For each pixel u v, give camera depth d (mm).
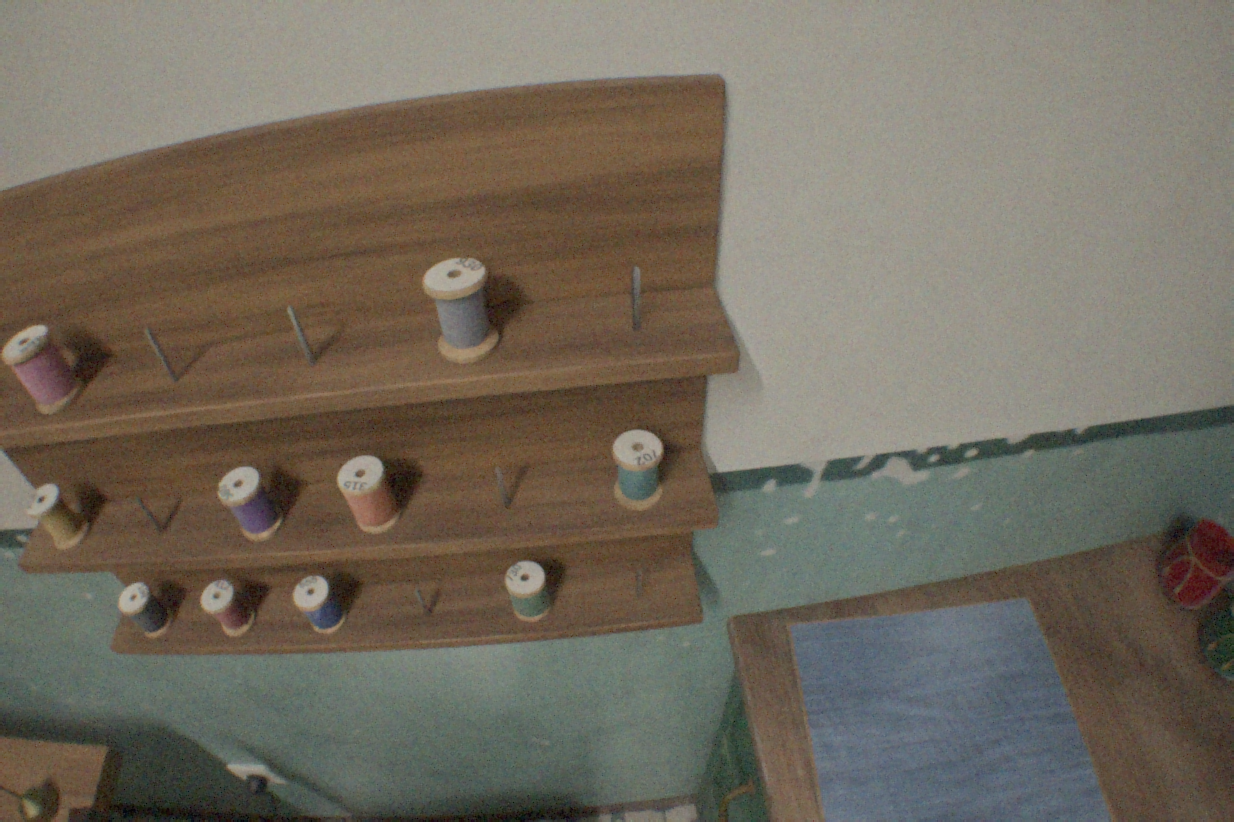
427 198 319
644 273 365
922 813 512
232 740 859
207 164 288
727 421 473
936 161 341
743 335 419
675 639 705
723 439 485
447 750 911
